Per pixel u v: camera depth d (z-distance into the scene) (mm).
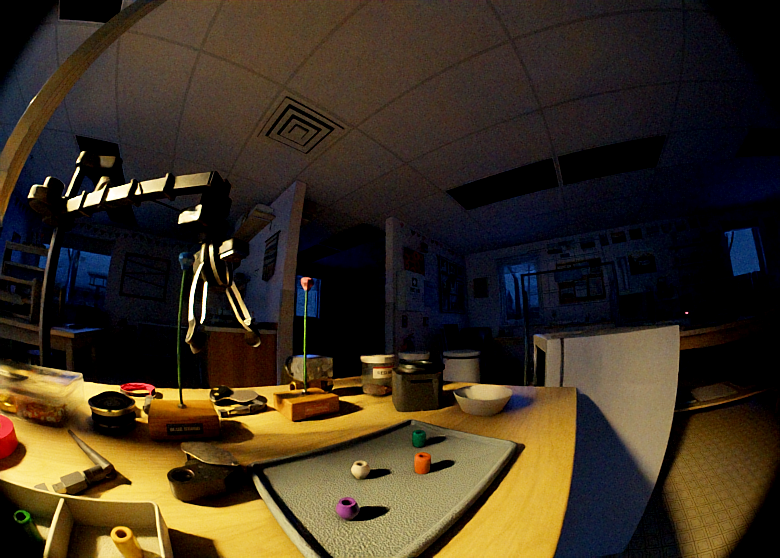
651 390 368
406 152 1854
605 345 475
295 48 859
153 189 333
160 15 326
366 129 1586
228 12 515
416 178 2236
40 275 534
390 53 948
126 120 879
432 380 433
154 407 202
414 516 135
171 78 766
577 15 440
